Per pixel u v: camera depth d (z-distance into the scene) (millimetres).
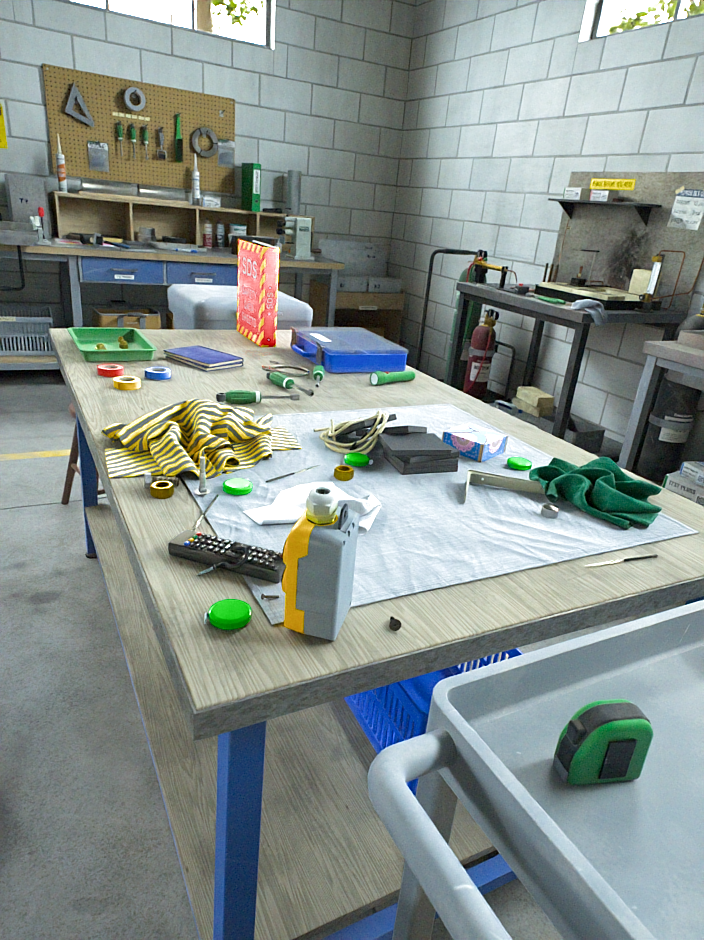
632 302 3120
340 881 1111
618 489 1213
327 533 693
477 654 801
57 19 4016
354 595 837
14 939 1187
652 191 3306
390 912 1090
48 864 1312
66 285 4485
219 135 4631
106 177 4416
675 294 3114
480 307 4255
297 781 1285
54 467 3023
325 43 4739
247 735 749
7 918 1217
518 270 4227
